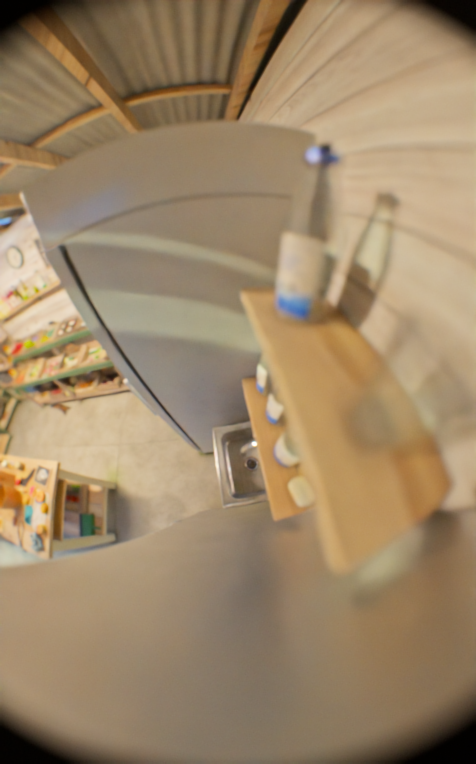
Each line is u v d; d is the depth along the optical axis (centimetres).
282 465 44.0
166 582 12.9
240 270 36.4
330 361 22.6
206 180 19.8
